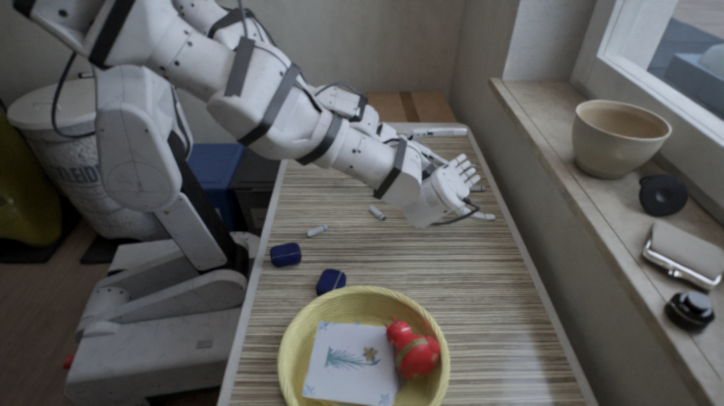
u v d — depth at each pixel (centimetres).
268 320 70.8
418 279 78.4
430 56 164.2
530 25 102.3
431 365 57.4
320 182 103.8
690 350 46.5
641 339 56.7
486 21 124.6
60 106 136.5
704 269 52.9
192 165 167.6
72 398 104.1
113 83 73.5
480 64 131.2
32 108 135.8
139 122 74.5
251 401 59.5
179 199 93.5
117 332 109.2
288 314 71.8
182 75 54.1
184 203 94.5
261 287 76.6
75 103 138.3
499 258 83.0
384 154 65.1
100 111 72.1
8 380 135.8
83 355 103.6
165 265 121.3
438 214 69.5
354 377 58.0
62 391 133.3
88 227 198.7
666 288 53.9
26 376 137.2
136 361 102.6
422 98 165.2
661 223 59.6
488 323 70.5
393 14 153.3
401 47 161.7
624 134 77.8
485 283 77.7
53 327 153.0
